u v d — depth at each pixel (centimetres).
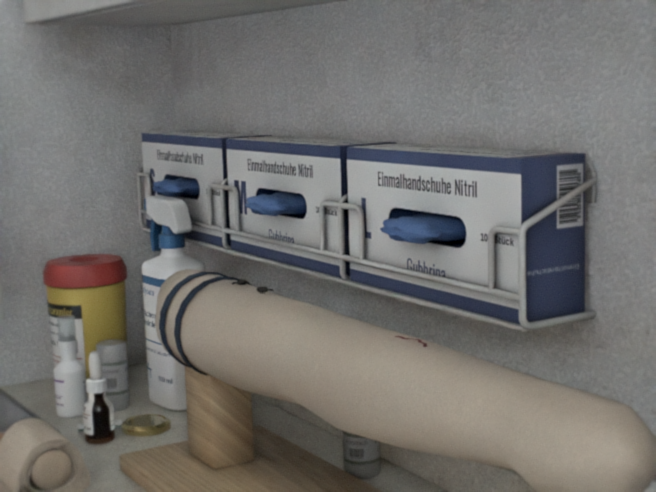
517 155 83.9
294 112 122.9
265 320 90.4
